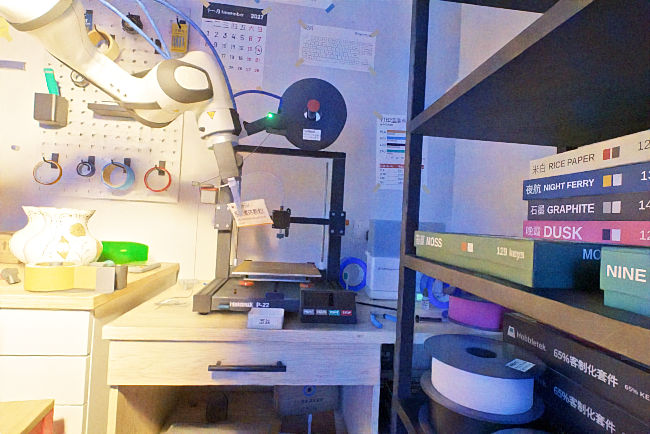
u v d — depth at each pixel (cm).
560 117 57.6
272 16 131.3
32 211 93.2
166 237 126.0
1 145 120.3
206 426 99.8
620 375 47.8
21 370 69.1
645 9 29.3
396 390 71.8
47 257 80.3
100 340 75.4
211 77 72.7
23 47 121.6
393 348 127.5
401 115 136.3
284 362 74.8
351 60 134.4
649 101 48.9
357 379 76.5
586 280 37.9
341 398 118.1
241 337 72.8
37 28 52.8
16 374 69.0
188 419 106.8
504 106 53.9
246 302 82.3
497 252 42.9
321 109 100.0
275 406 113.0
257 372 74.2
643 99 48.3
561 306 30.0
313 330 74.8
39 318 69.6
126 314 79.1
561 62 39.1
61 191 120.3
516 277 39.7
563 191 61.5
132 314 79.4
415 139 72.4
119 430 74.6
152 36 124.4
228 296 82.6
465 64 133.8
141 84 68.4
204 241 127.4
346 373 76.3
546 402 60.3
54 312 69.9
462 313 86.4
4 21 120.9
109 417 72.5
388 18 136.3
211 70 72.9
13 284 77.1
